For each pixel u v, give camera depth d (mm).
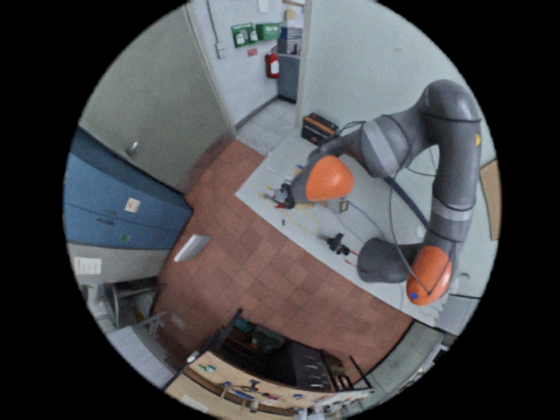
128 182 467
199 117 974
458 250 80
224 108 1188
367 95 337
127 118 321
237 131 1691
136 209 585
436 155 259
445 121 58
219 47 519
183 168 1195
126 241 532
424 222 529
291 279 1227
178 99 638
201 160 1387
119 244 454
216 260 1270
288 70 1255
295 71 1225
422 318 341
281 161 650
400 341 725
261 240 1329
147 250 819
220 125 1296
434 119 83
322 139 601
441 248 123
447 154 84
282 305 1150
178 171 1149
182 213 1162
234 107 1363
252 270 1251
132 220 568
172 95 560
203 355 350
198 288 1172
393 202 594
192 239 1027
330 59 284
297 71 1211
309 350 859
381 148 192
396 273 310
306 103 585
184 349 809
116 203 383
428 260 152
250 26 454
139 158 617
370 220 572
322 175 326
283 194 436
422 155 328
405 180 510
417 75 109
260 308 1139
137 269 700
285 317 1108
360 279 502
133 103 295
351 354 857
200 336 958
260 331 1048
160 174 934
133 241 616
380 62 175
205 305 1117
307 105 594
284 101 1869
